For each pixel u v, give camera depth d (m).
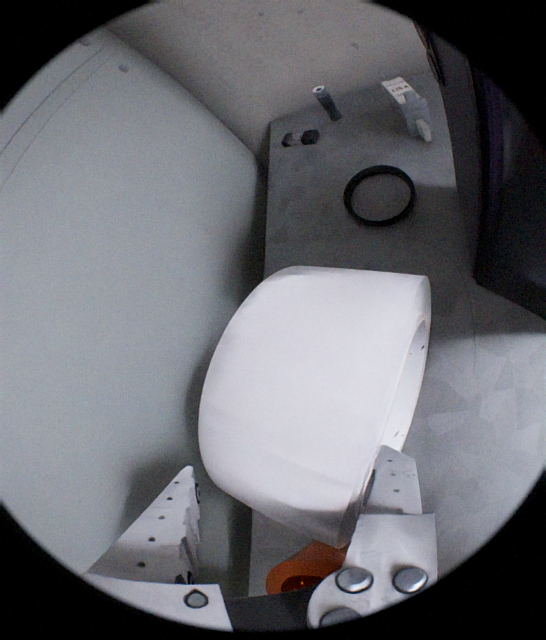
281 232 0.230
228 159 0.301
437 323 0.144
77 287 0.147
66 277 0.142
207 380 0.083
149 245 0.199
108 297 0.166
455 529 0.094
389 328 0.064
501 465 0.095
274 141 0.278
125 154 0.183
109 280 0.168
